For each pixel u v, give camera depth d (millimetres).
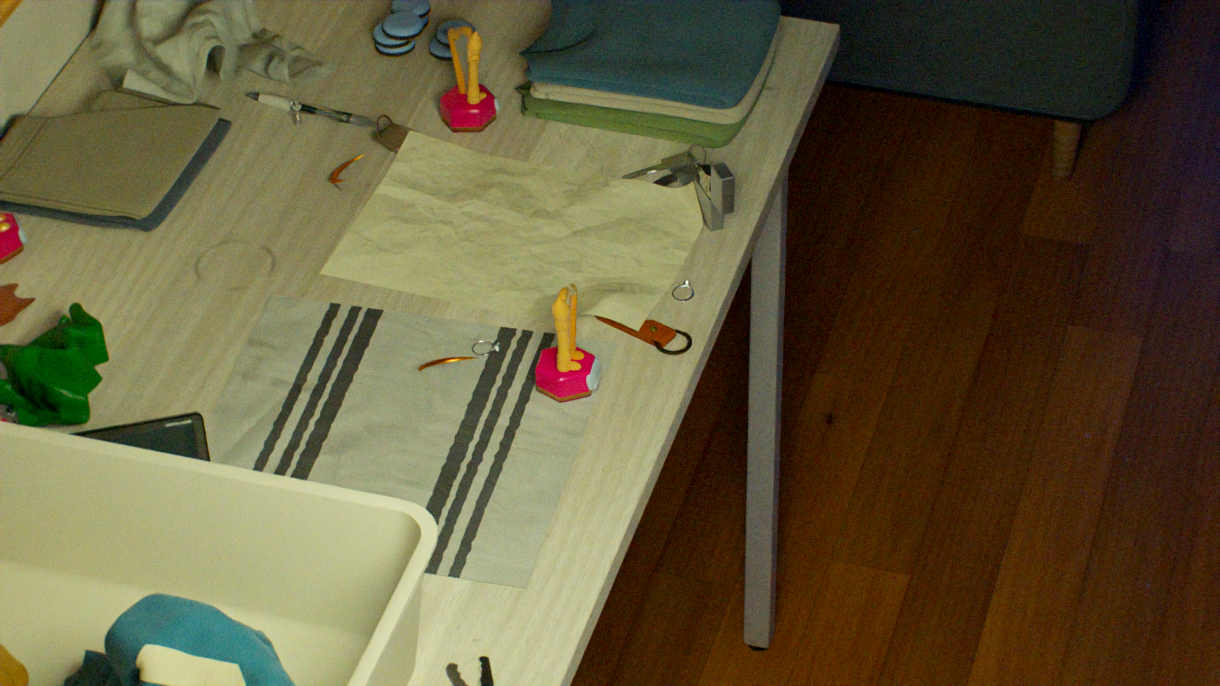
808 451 3660
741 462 3646
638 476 2423
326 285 2620
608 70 2757
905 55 3957
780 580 3487
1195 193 4053
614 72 2754
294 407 2493
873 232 3996
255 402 2499
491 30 2925
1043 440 3670
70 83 2864
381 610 2259
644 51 2791
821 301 3885
